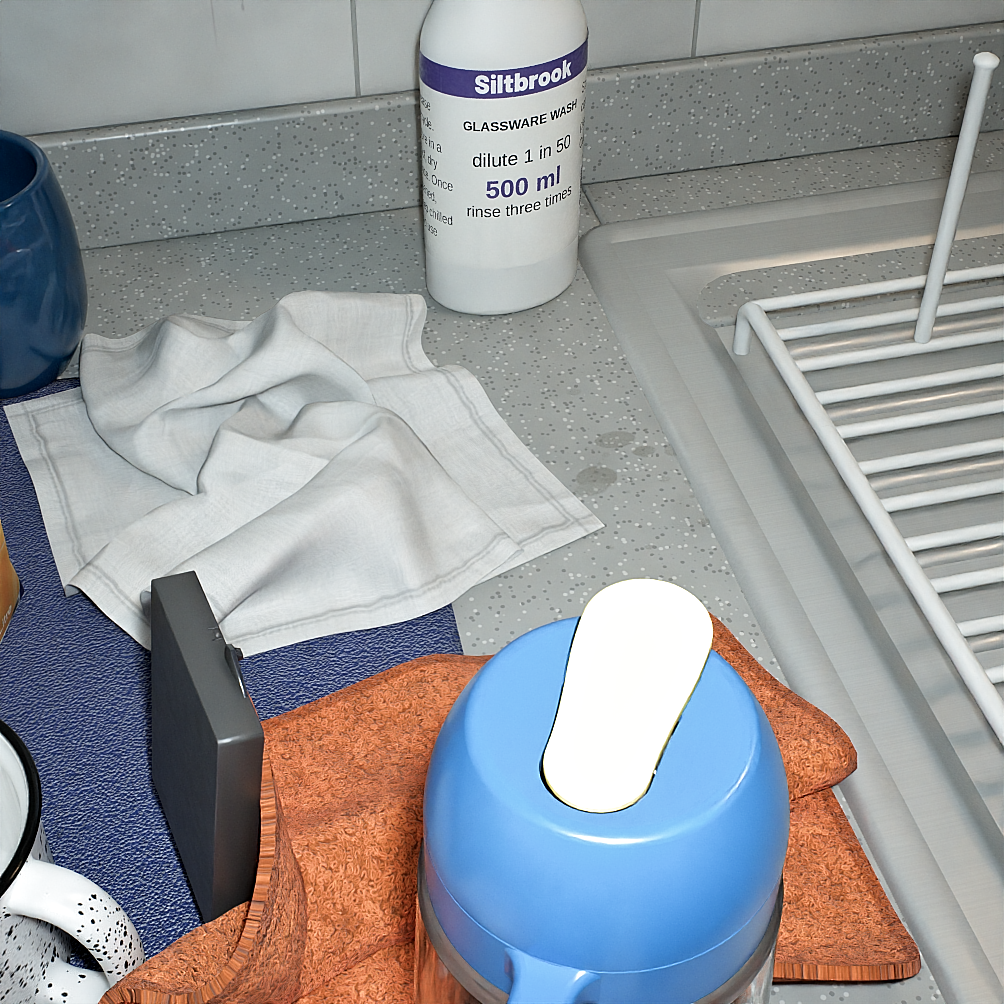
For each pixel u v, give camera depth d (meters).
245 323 0.728
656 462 0.665
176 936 0.501
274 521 0.583
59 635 0.592
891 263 0.770
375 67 0.750
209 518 0.619
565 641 0.331
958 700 0.580
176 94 0.735
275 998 0.446
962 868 0.521
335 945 0.478
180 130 0.740
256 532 0.580
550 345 0.721
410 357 0.711
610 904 0.298
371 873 0.484
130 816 0.534
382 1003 0.482
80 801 0.538
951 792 0.543
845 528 0.644
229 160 0.756
